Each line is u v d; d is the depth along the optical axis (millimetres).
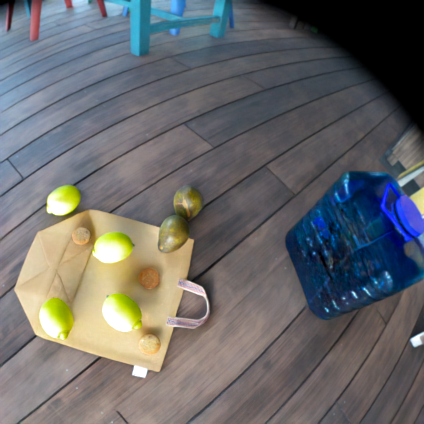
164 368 696
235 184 807
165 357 701
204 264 750
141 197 788
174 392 684
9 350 699
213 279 742
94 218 770
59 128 849
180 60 958
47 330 646
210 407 677
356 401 675
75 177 802
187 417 672
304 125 887
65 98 888
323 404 675
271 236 771
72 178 801
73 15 1115
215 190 798
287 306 730
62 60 960
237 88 919
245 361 700
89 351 697
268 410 674
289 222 783
